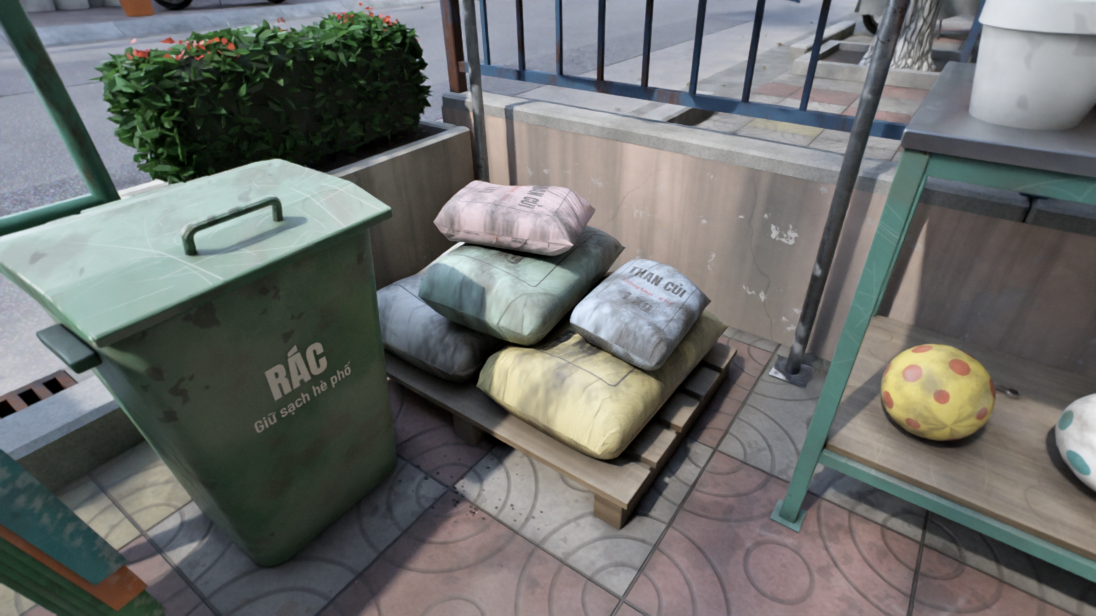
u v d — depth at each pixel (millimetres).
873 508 1076
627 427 1006
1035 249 1081
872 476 900
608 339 1033
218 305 709
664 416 1165
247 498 866
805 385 1363
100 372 815
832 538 1023
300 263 786
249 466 844
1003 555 993
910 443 931
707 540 1023
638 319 1021
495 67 1681
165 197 842
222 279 684
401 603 931
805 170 1259
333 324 878
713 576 965
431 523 1058
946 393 847
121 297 634
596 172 1595
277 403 844
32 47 938
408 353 1231
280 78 1293
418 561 993
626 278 1128
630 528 1045
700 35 1303
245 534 910
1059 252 1062
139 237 731
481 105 1587
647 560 991
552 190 1152
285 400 855
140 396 704
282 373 830
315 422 923
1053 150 579
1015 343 1178
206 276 682
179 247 709
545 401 1044
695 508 1080
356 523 1058
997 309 1167
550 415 1041
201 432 758
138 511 1084
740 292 1507
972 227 1124
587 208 1179
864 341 1164
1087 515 816
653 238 1588
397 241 1663
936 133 630
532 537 1032
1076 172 576
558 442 1108
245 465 838
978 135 621
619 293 1078
